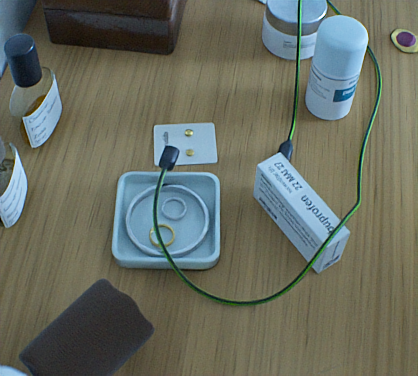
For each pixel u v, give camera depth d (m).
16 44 0.533
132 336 0.472
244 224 0.570
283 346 0.510
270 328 0.519
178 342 0.512
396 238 0.562
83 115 0.633
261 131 0.623
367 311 0.526
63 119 0.630
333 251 0.523
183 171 0.598
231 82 0.656
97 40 0.669
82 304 0.474
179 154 0.607
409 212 0.576
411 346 0.509
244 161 0.605
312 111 0.630
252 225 0.569
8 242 0.558
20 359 0.457
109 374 0.466
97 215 0.573
